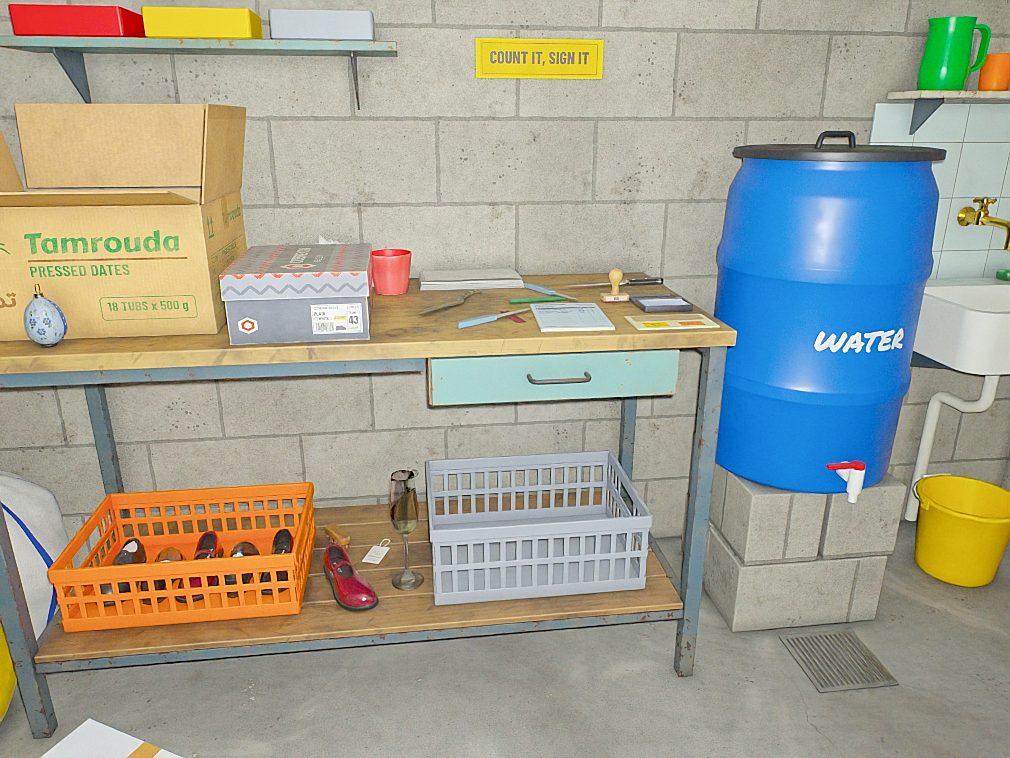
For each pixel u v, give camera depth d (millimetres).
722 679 1755
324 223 1894
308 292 1356
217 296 1453
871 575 1907
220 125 1420
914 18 1918
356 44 1614
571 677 1760
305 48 1604
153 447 2031
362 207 1893
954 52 1838
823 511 1824
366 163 1859
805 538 1844
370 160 1858
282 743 1573
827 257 1591
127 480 2053
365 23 1609
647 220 2002
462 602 1692
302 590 1705
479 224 1947
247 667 1792
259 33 1681
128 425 2001
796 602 1904
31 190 1779
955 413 2339
